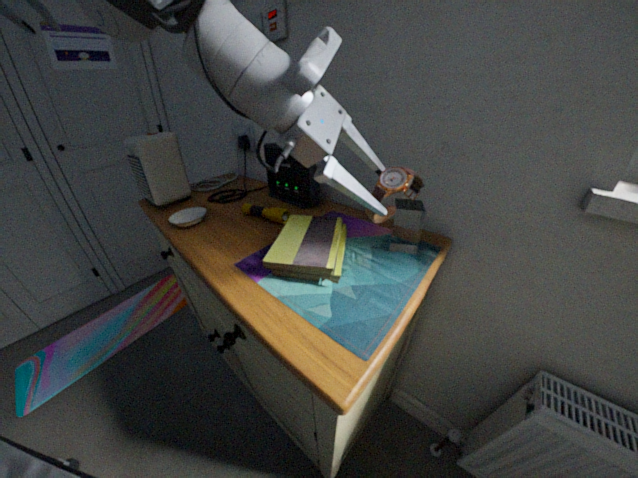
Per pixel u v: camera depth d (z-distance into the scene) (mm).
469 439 536
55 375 863
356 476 612
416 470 610
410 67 366
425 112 383
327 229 416
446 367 577
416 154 427
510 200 342
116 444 666
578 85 230
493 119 315
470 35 288
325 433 324
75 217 1105
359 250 413
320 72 156
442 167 403
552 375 359
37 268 1021
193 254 420
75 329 1113
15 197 882
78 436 670
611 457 247
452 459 622
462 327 498
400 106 409
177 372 937
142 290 1422
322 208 585
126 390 846
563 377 365
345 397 197
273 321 282
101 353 988
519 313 393
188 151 1253
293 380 306
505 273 389
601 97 218
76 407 760
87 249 1193
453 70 324
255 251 424
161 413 778
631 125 207
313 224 435
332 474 521
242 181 831
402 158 450
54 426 686
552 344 364
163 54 1021
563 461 309
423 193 449
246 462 652
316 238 390
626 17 173
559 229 304
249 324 281
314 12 434
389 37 365
